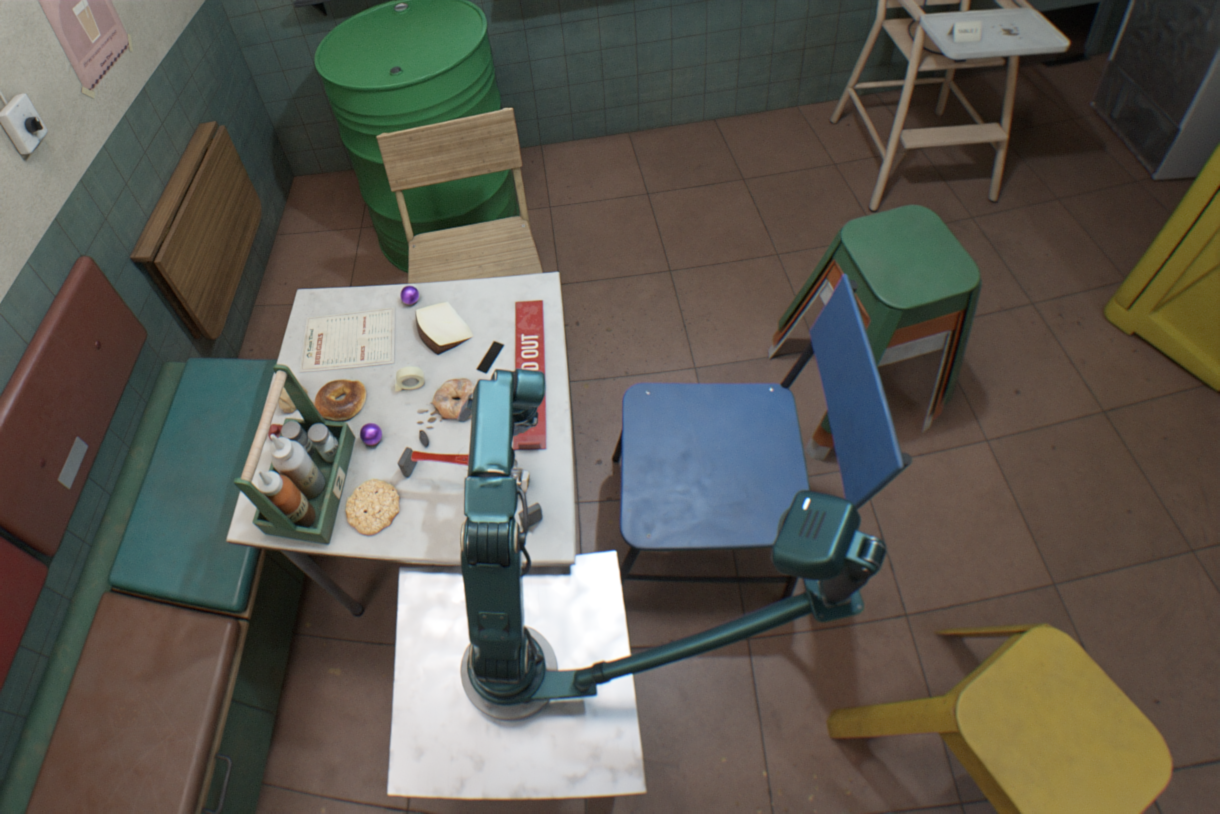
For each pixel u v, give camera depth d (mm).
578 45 2475
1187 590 654
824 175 2081
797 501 500
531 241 1786
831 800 728
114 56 1880
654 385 1297
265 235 2727
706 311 1843
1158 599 677
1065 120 1747
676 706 1003
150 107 2036
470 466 668
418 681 781
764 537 937
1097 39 1858
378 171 2138
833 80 2316
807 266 1816
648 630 1167
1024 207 1583
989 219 1620
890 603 976
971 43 1369
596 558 861
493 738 680
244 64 2788
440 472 1032
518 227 1847
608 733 637
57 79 1621
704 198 2222
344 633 1386
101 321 1550
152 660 1063
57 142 1587
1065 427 1047
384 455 1093
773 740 866
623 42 2428
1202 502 744
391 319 1357
